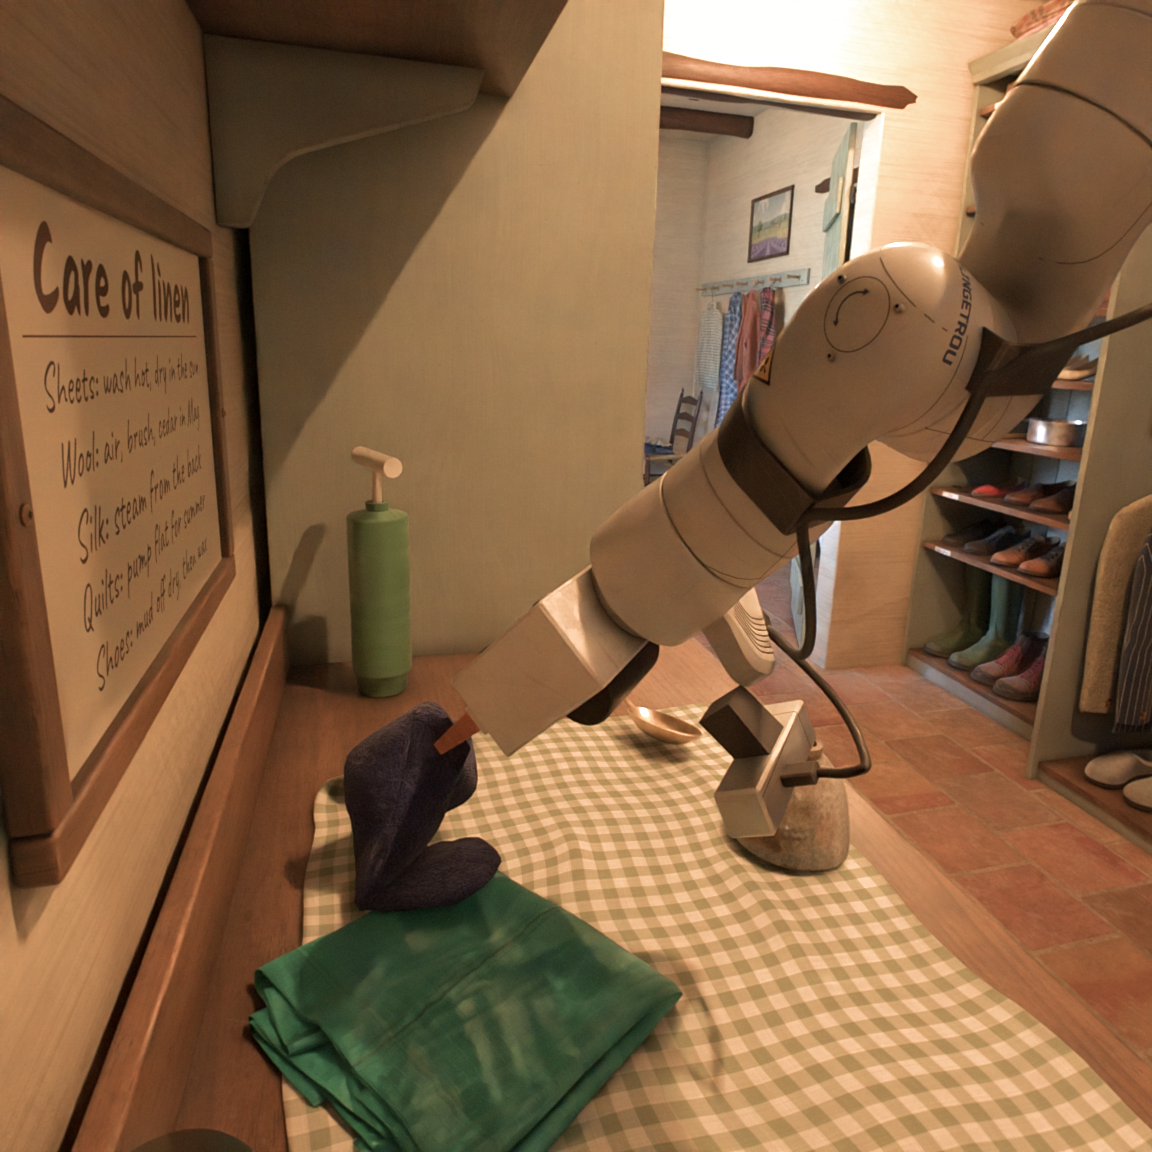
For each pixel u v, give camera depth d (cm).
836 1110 38.4
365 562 77.4
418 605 91.4
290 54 68.5
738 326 534.3
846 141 298.0
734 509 34.0
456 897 49.2
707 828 60.9
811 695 296.6
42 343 30.2
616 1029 40.5
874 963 47.8
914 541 318.2
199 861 44.3
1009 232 30.3
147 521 43.3
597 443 92.7
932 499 311.0
